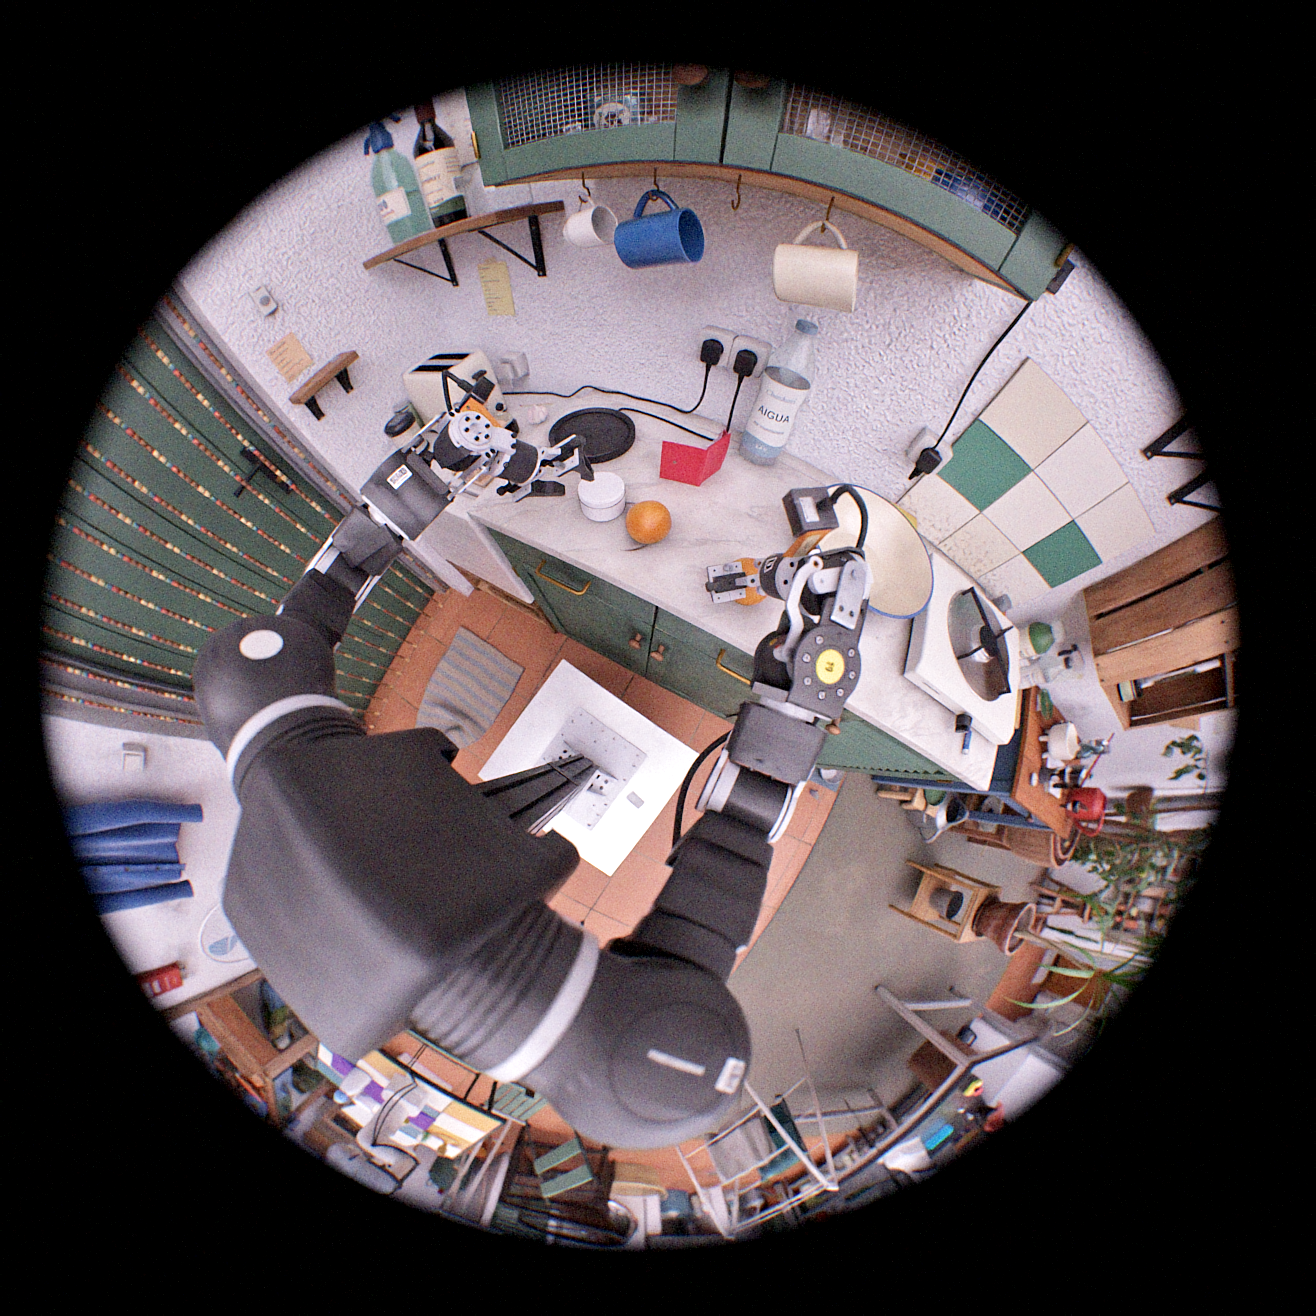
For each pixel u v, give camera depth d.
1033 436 0.209
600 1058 0.062
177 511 0.202
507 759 0.792
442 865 0.094
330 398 0.416
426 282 0.383
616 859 0.732
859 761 0.787
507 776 0.313
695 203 0.182
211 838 0.378
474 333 0.563
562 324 0.495
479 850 0.121
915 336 0.235
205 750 0.385
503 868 0.120
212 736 0.083
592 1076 0.055
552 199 0.200
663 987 0.095
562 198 0.198
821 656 0.225
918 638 0.445
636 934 0.146
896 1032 0.756
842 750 0.766
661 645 0.753
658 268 0.320
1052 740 0.461
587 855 0.733
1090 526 0.209
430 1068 0.687
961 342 0.192
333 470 0.575
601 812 0.755
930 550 0.541
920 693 0.458
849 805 1.190
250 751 0.085
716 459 0.521
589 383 0.650
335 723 0.129
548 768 0.455
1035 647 0.432
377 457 0.649
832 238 0.165
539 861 0.147
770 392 0.411
